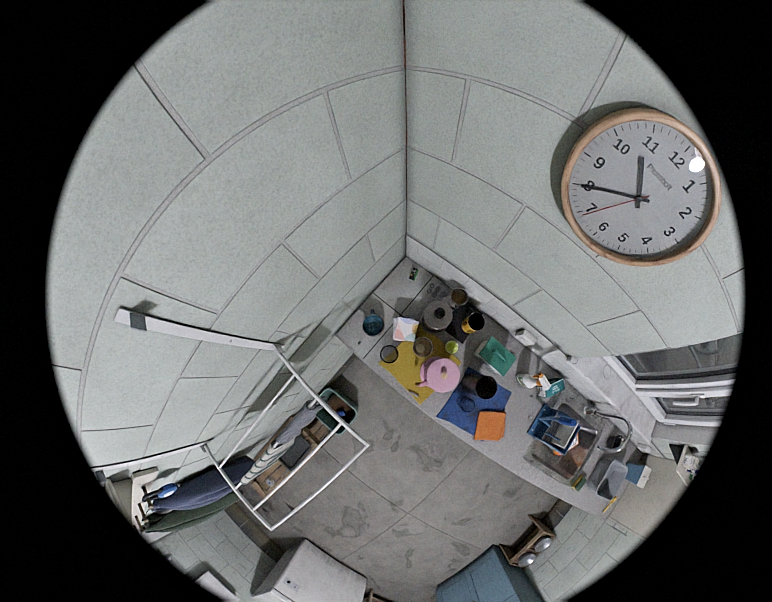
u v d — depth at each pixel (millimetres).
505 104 226
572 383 768
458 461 1397
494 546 919
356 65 201
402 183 595
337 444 1507
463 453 1422
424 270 1064
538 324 689
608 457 570
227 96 118
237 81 112
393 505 1258
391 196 600
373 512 1230
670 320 199
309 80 178
